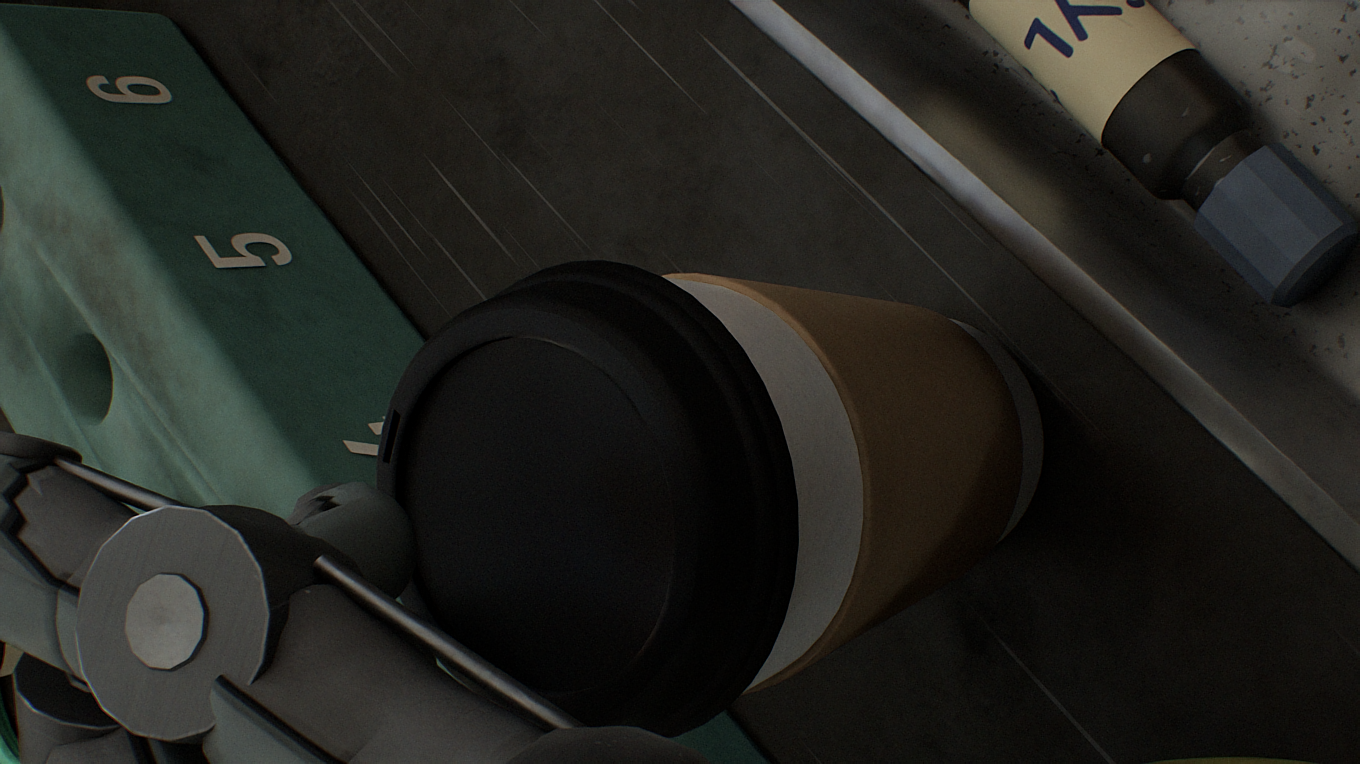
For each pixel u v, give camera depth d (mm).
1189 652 285
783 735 339
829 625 241
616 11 349
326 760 132
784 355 231
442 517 238
